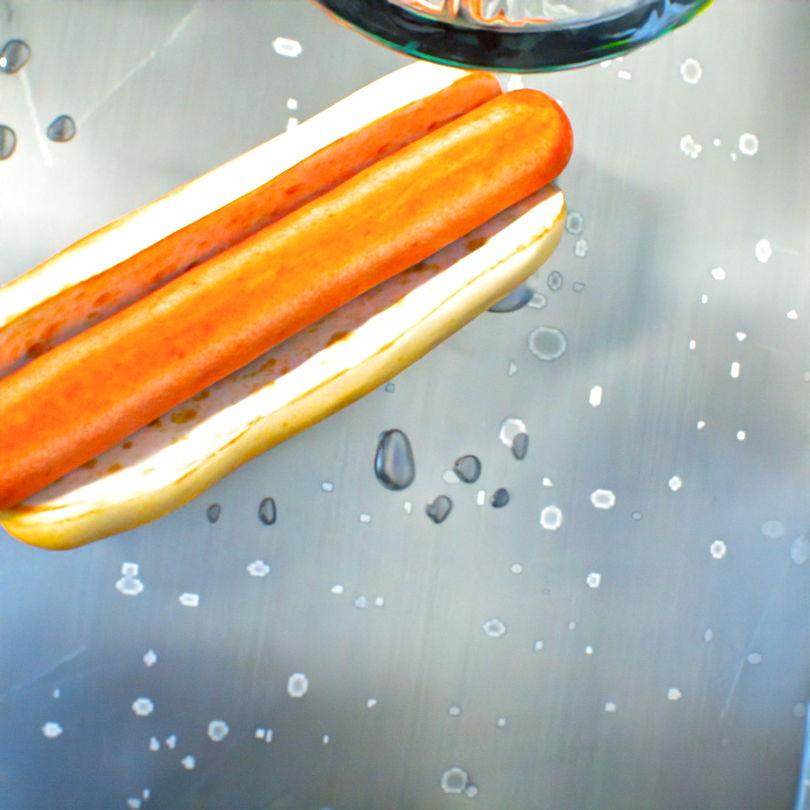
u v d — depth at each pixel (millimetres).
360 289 257
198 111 278
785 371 318
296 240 249
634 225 307
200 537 278
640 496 307
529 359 299
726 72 314
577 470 303
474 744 295
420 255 259
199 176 278
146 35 275
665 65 310
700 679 311
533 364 300
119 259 242
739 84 315
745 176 316
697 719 311
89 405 232
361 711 288
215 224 251
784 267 319
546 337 301
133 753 274
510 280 265
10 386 232
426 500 292
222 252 261
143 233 245
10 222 267
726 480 314
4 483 227
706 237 312
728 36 315
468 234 271
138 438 251
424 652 292
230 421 251
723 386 314
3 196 267
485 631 296
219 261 248
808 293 320
